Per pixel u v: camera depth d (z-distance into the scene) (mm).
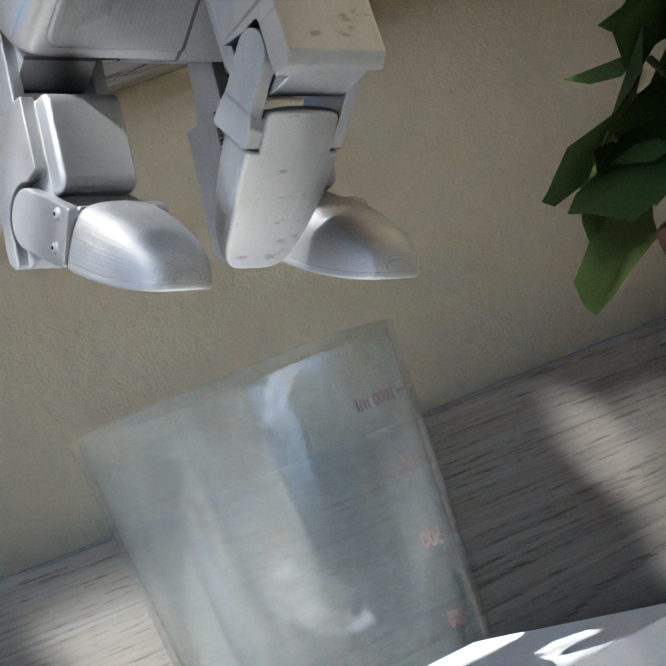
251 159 416
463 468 776
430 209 820
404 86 824
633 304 828
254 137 414
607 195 613
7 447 786
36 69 446
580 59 836
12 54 445
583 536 780
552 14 836
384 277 438
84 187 435
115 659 750
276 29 402
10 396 788
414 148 822
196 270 409
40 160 436
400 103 823
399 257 441
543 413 783
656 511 785
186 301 802
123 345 796
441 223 820
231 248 430
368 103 821
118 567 754
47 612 748
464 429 778
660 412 790
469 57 829
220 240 432
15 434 787
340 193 815
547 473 781
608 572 780
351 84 418
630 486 785
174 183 806
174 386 798
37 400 789
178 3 446
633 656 475
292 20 403
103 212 420
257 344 804
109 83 773
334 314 810
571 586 777
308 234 450
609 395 787
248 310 805
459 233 821
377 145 820
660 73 696
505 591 774
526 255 824
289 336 806
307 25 404
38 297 794
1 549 782
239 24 413
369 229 444
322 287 810
